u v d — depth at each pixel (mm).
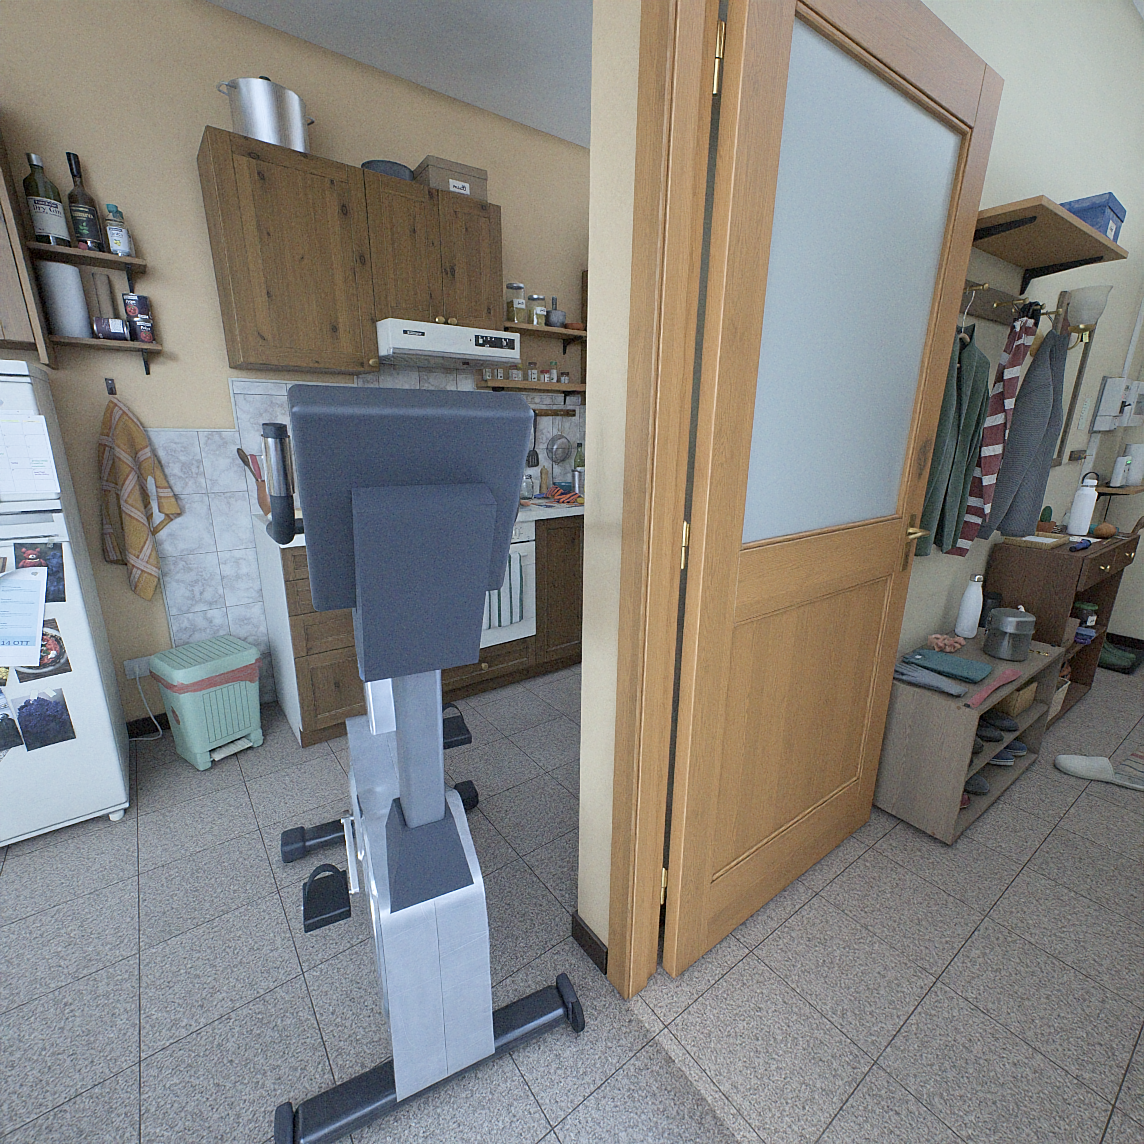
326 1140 1052
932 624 2279
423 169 2439
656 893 1344
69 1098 1167
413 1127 1114
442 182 2435
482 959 1123
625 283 1015
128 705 2382
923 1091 1188
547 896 1631
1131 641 3474
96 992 1369
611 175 1005
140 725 2413
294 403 649
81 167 1978
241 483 2440
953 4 1435
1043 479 2161
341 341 2264
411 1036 1081
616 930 1331
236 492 2436
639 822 1226
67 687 1762
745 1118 1134
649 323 968
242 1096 1164
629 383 1027
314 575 807
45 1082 1195
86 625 1757
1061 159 2017
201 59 2101
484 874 1706
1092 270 2455
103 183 2016
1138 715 2708
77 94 1940
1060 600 2314
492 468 800
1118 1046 1287
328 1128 1057
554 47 2273
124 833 1869
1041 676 2254
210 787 2094
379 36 2232
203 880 1683
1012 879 1728
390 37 2236
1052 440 2130
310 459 689
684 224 944
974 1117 1149
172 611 2393
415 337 2294
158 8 2013
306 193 2094
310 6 2086
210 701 2149
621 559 1118
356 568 798
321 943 1485
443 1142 1092
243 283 2036
